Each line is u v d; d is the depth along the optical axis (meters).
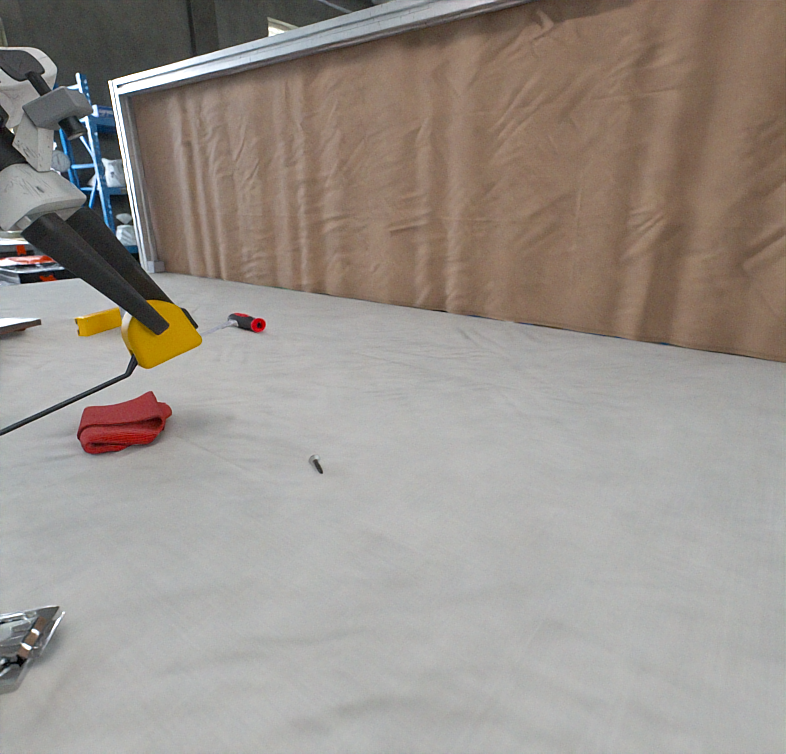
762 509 0.385
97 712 0.234
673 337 0.819
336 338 0.860
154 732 0.225
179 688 0.245
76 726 0.228
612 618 0.285
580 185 0.842
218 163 1.367
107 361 0.741
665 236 0.781
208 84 1.310
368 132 1.061
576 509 0.385
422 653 0.263
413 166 1.017
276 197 1.281
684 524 0.367
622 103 0.769
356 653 0.263
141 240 1.631
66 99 0.380
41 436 0.506
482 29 0.862
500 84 0.873
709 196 0.738
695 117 0.722
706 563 0.328
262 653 0.263
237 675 0.251
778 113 0.669
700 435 0.505
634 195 0.796
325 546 0.345
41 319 1.004
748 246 0.725
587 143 0.818
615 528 0.363
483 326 0.938
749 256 0.728
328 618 0.285
